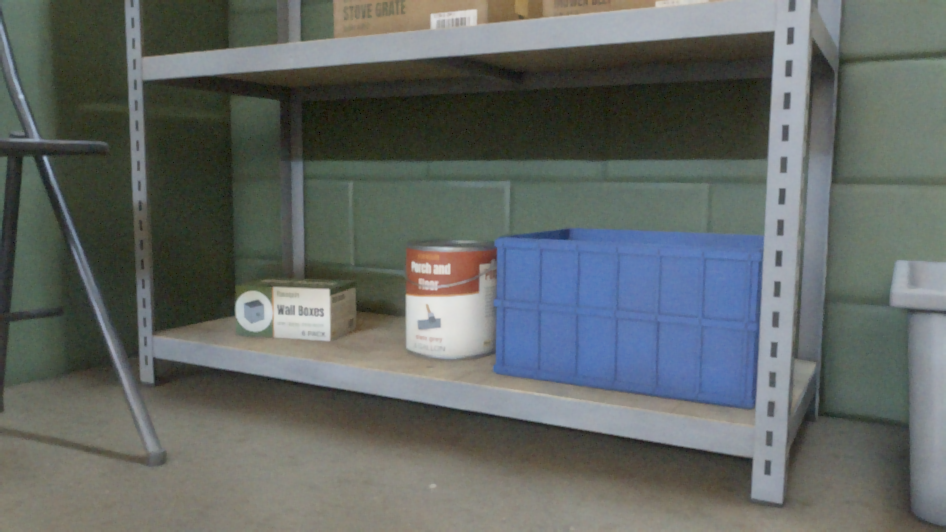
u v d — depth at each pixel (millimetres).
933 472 935
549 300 1201
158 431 1274
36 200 1562
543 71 1560
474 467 1126
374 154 1792
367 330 1613
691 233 1373
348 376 1313
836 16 1309
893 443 1245
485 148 1654
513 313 1233
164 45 1804
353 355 1385
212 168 1951
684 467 1133
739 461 1159
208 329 1610
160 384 1562
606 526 938
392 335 1564
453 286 1345
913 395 944
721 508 992
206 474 1091
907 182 1290
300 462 1140
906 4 1264
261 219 1976
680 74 1438
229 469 1111
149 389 1525
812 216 1356
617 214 1530
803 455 1187
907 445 1236
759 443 999
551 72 1558
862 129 1311
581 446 1219
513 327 1235
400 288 1793
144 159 1498
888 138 1294
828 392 1376
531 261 1209
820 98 1332
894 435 1284
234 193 2012
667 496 1028
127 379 1145
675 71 1442
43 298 1587
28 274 1557
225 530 919
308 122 1874
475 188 1674
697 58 1378
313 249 1904
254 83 1780
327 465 1129
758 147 1393
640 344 1138
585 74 1525
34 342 1576
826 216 1345
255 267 2002
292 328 1522
